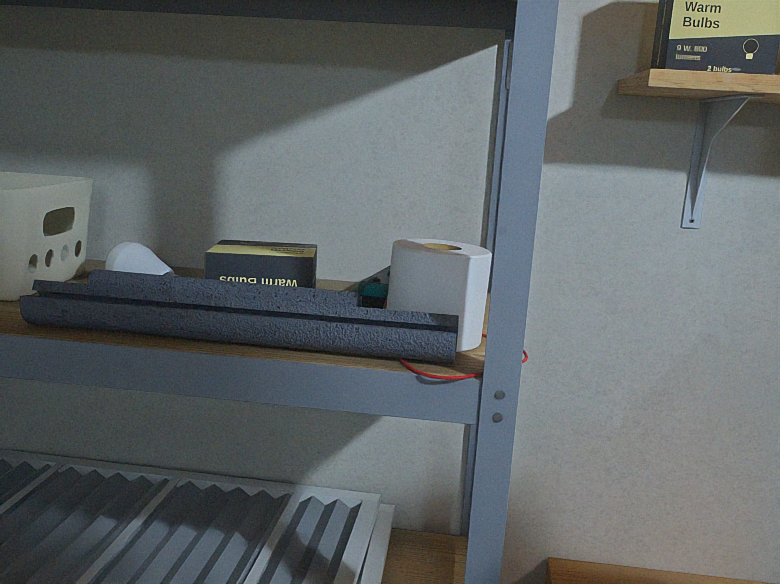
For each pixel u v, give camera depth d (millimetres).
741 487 1121
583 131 1044
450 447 1160
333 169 1094
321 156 1092
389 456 1175
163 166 1122
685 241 1058
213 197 1123
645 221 1059
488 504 731
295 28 1060
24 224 862
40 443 1240
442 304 769
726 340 1080
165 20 1078
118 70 1100
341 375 724
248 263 888
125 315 762
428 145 1072
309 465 1193
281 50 1068
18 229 857
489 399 710
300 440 1186
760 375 1084
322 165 1095
